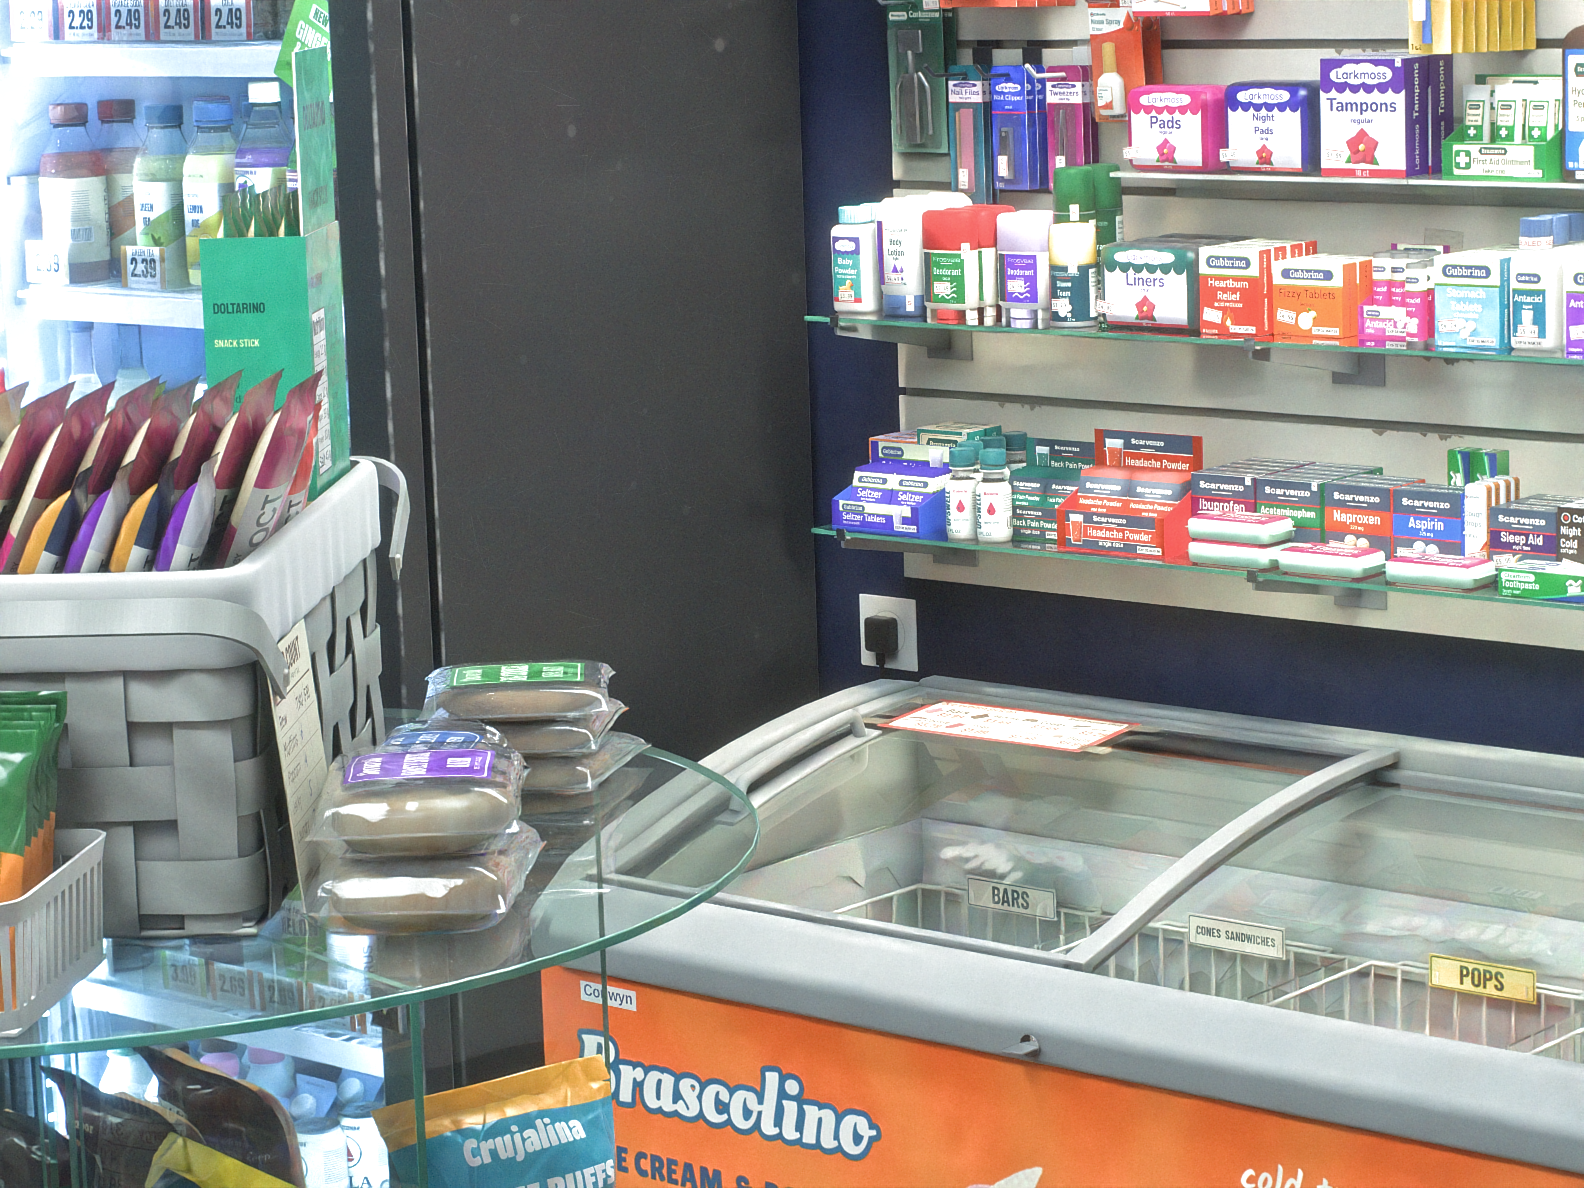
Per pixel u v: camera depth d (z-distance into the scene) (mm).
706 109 4304
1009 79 4225
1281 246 3919
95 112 4568
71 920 1900
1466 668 4023
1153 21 4117
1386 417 4016
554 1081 2392
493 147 4063
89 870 1923
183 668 1963
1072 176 4076
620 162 4208
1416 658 4059
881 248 4202
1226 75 4078
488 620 4118
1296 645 4153
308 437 2132
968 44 4303
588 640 4236
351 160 3964
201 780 1974
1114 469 4099
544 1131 2356
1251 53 4054
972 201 4275
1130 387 4217
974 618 4427
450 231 4027
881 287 4218
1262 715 4194
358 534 2263
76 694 1970
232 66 4206
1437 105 3863
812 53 4454
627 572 4273
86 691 1970
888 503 4257
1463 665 4024
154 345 4666
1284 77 4033
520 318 4114
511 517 4130
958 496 4158
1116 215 4121
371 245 3964
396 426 3993
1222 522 3943
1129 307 4005
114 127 4592
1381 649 4085
